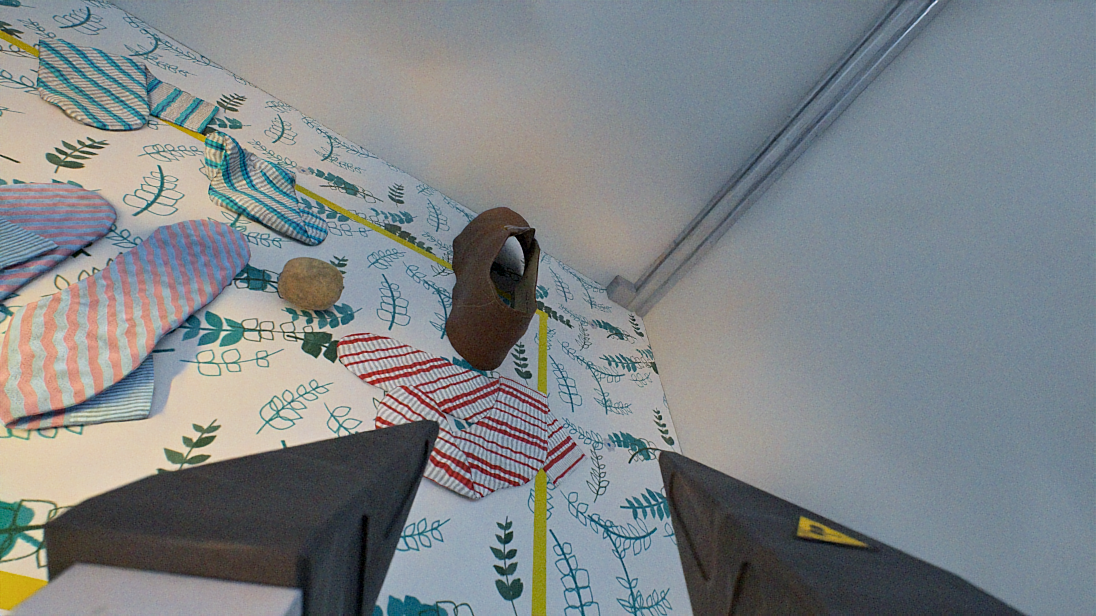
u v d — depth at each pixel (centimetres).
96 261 31.3
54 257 29.2
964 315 36.0
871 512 35.3
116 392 25.8
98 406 24.9
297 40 57.6
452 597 28.9
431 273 53.0
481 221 58.5
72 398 23.8
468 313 44.0
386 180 62.8
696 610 7.4
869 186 50.0
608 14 56.1
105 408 25.0
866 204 49.2
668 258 73.4
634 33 57.3
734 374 54.5
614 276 78.9
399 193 62.2
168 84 50.2
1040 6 42.5
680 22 56.6
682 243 71.8
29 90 38.6
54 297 26.9
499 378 45.7
